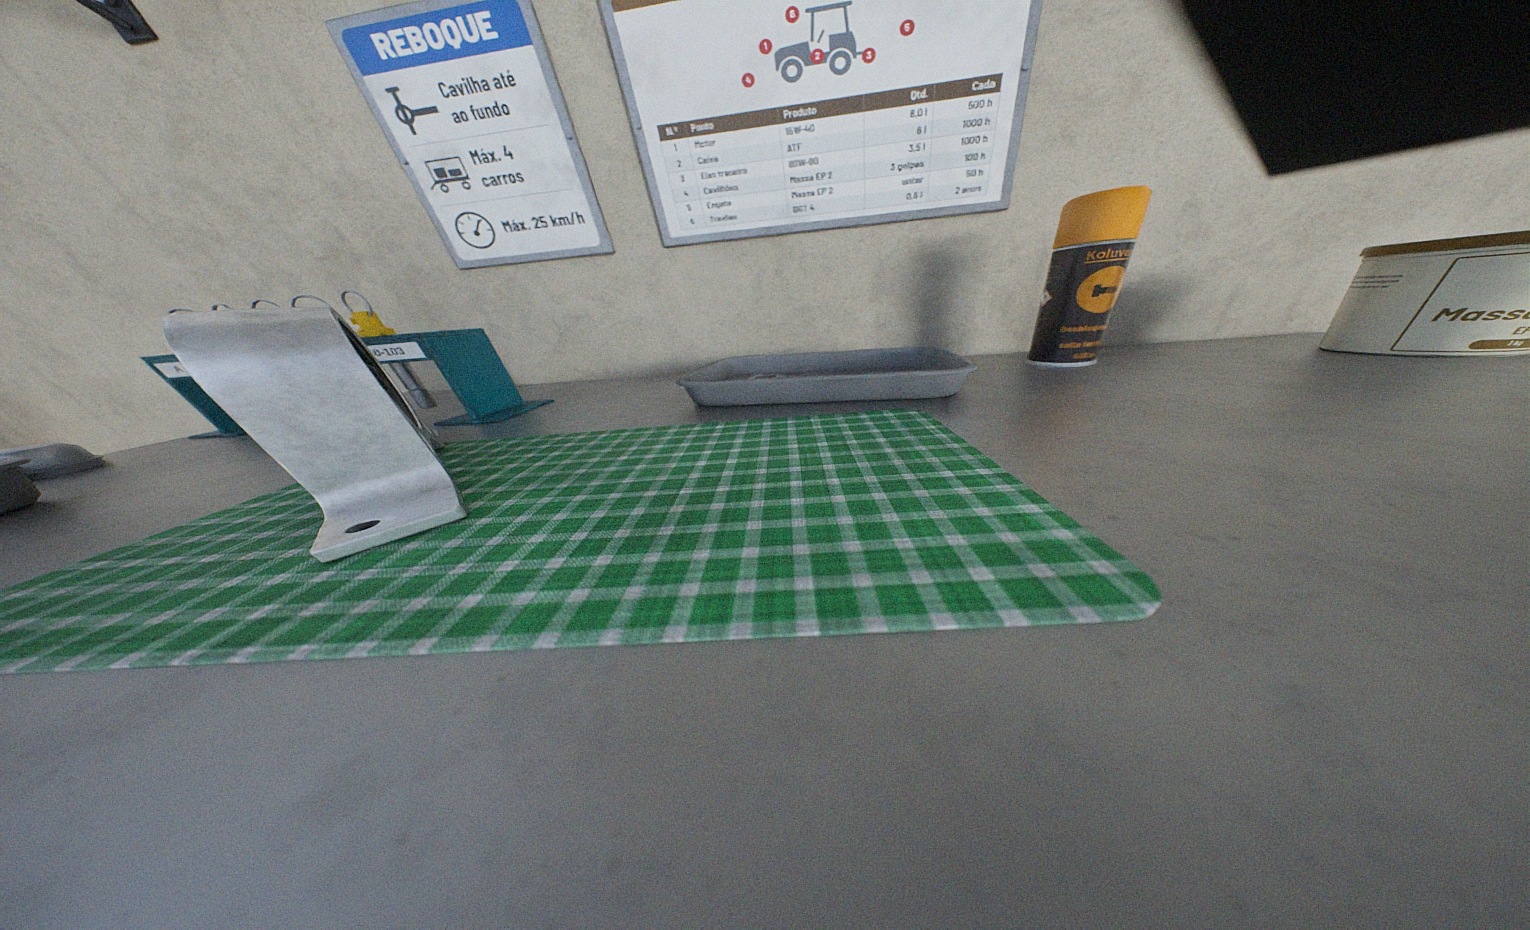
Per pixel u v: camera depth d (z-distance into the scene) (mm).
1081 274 354
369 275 547
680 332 557
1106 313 369
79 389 711
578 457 248
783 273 501
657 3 369
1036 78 382
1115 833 60
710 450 240
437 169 461
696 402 357
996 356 494
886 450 217
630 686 92
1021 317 508
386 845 67
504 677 97
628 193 465
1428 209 413
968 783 68
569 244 495
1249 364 344
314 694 97
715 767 74
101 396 717
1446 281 295
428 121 435
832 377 308
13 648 120
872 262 486
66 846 70
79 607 137
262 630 118
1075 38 364
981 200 434
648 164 441
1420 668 81
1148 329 503
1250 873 55
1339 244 436
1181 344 467
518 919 57
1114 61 371
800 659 95
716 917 55
